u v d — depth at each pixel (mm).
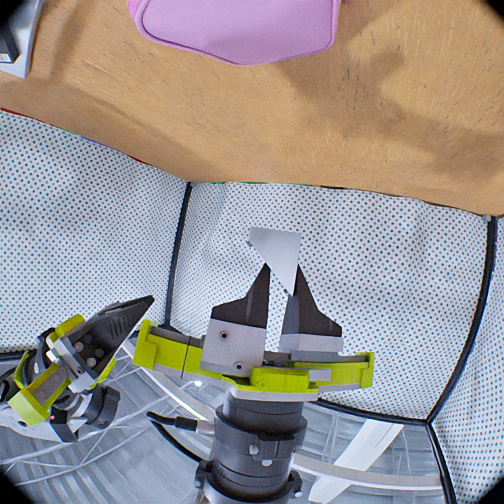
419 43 66
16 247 247
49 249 343
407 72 105
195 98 239
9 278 229
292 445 67
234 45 84
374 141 253
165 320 766
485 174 167
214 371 96
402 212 421
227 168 546
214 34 64
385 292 432
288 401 88
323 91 185
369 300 455
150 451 3447
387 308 421
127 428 3989
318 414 6356
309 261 547
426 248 395
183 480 2744
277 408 85
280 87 197
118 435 3531
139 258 633
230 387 94
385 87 140
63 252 384
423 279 393
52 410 84
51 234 344
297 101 218
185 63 163
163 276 750
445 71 75
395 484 125
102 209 473
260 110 256
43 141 255
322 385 111
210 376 102
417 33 57
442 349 325
